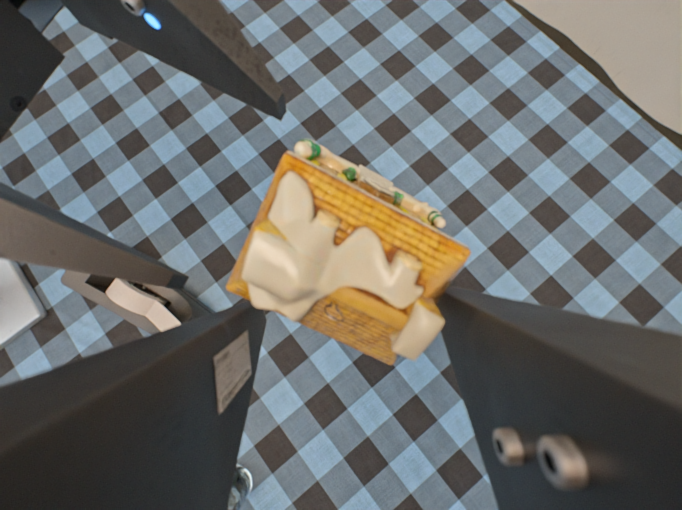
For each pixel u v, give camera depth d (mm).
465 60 427
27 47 111
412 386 349
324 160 125
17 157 425
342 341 103
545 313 63
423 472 332
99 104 436
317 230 77
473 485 327
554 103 409
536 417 51
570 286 363
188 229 395
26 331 378
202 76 115
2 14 101
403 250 88
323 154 123
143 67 445
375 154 405
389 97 421
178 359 60
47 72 120
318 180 86
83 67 449
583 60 655
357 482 332
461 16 441
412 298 83
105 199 408
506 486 65
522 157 396
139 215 401
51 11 119
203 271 384
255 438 344
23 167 421
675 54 345
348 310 86
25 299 373
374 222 87
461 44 432
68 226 81
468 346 81
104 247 85
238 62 98
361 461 336
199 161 413
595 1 380
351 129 413
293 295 76
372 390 349
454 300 89
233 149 414
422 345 79
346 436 341
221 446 74
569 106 408
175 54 109
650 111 398
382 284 81
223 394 77
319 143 411
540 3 422
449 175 396
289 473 336
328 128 415
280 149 412
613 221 376
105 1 100
